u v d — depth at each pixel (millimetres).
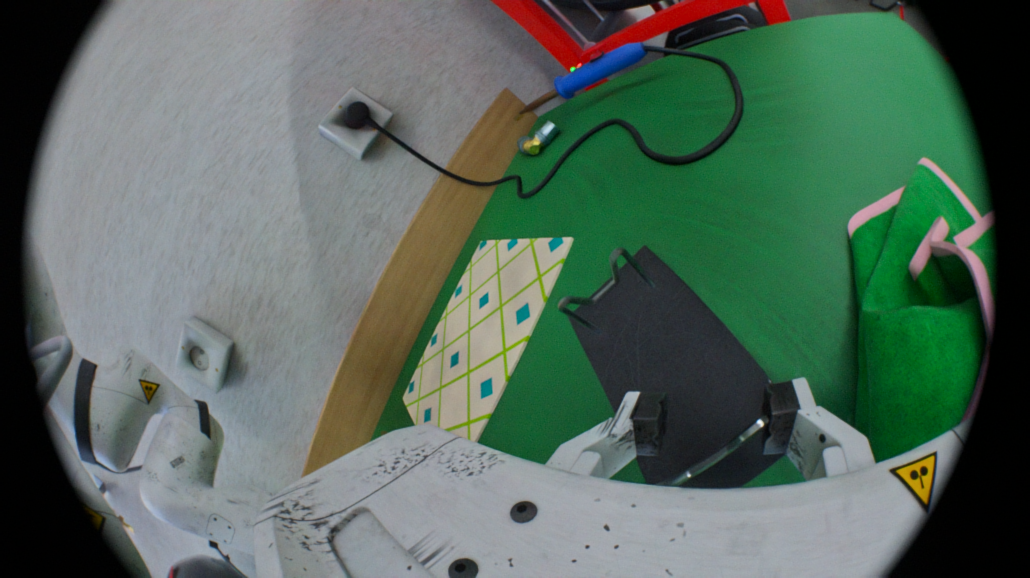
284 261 310
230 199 252
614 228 206
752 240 114
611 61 249
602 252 204
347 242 362
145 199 150
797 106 102
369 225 379
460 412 227
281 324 309
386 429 330
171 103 147
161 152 158
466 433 207
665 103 223
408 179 406
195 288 224
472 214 440
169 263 192
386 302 373
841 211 70
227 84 210
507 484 52
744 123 140
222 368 228
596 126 292
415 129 403
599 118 311
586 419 144
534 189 329
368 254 381
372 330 362
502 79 484
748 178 127
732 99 155
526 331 219
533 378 192
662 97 231
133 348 96
